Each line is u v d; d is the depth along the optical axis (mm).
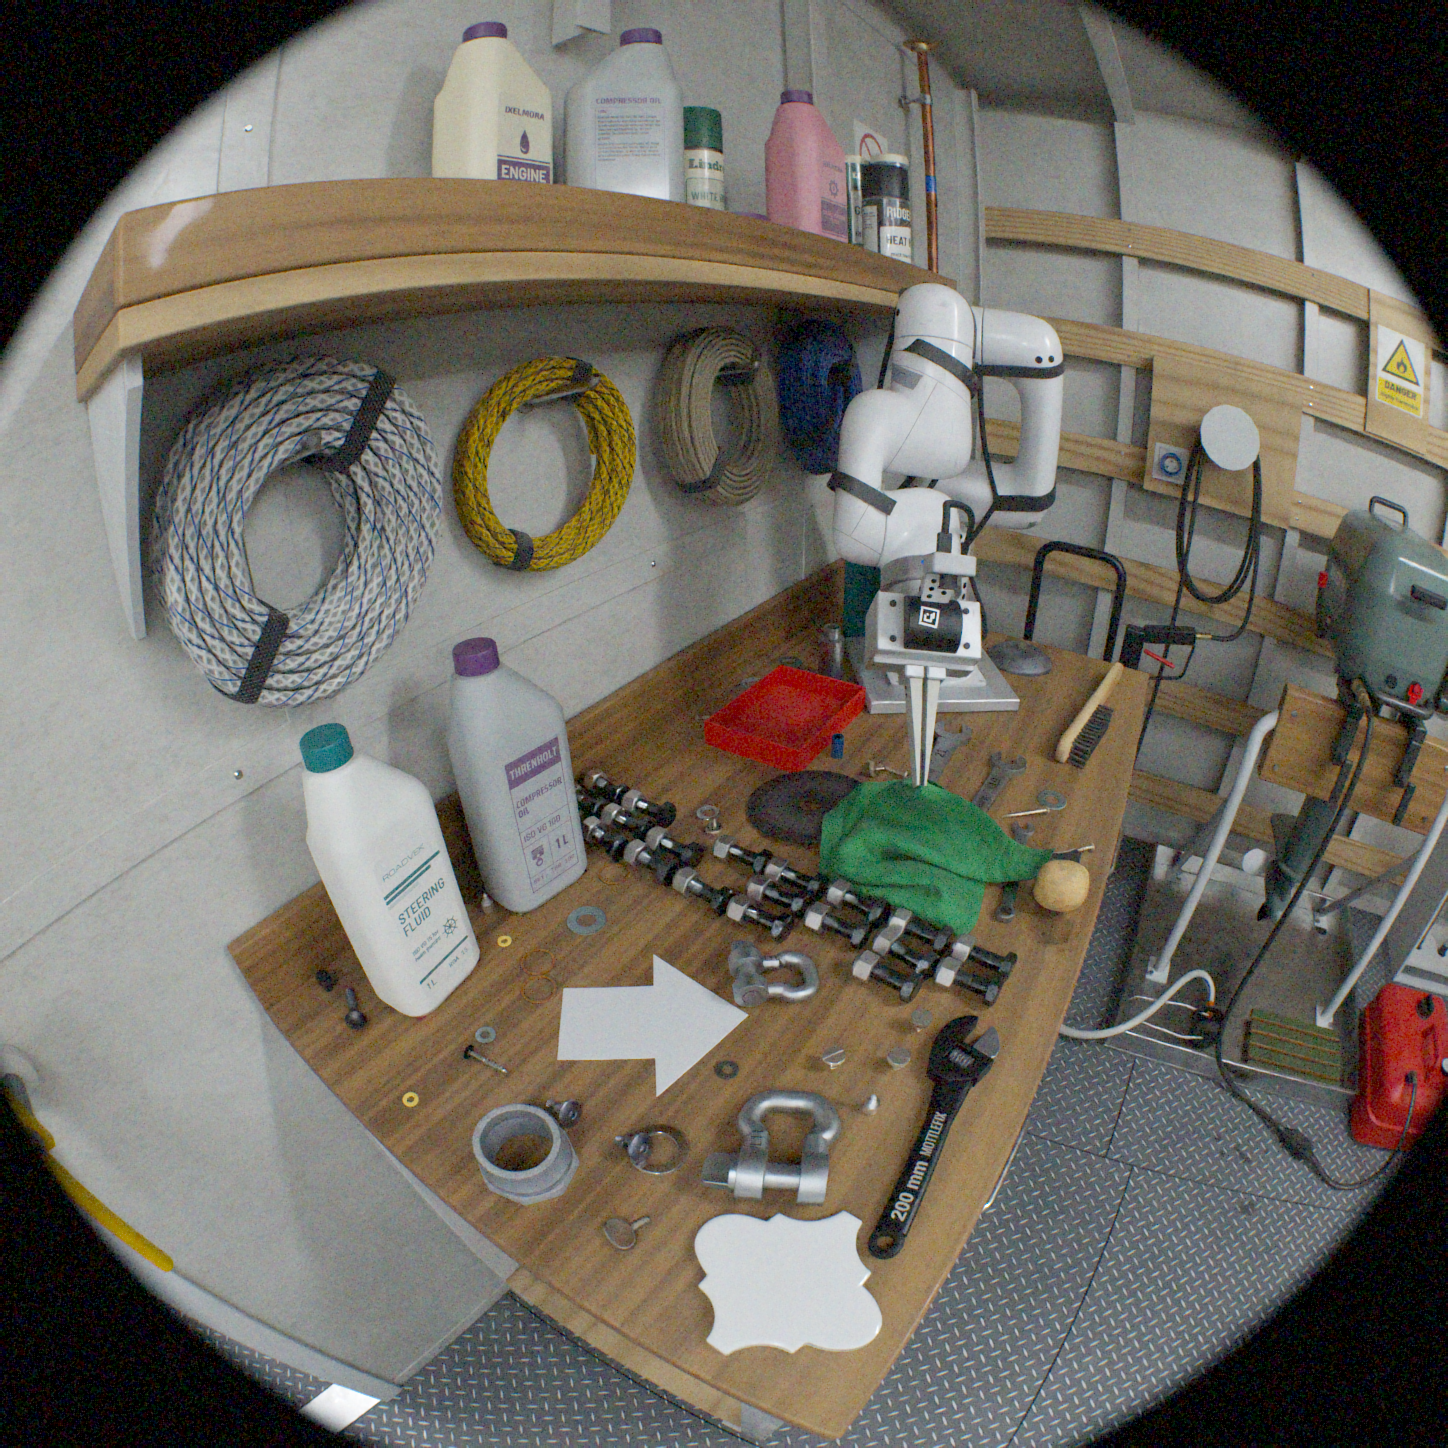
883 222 760
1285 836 1402
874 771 768
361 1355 629
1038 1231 986
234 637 368
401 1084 443
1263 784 1717
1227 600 1398
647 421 734
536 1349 824
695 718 885
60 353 240
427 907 477
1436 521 1095
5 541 250
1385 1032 980
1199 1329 692
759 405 793
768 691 934
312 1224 559
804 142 545
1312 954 1423
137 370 199
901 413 616
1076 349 1488
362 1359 631
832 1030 497
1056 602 1912
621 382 683
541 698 550
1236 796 1217
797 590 1080
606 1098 447
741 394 797
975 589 862
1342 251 951
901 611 634
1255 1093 1126
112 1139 351
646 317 679
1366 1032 1066
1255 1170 959
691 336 707
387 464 429
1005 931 571
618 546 756
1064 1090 1259
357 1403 645
